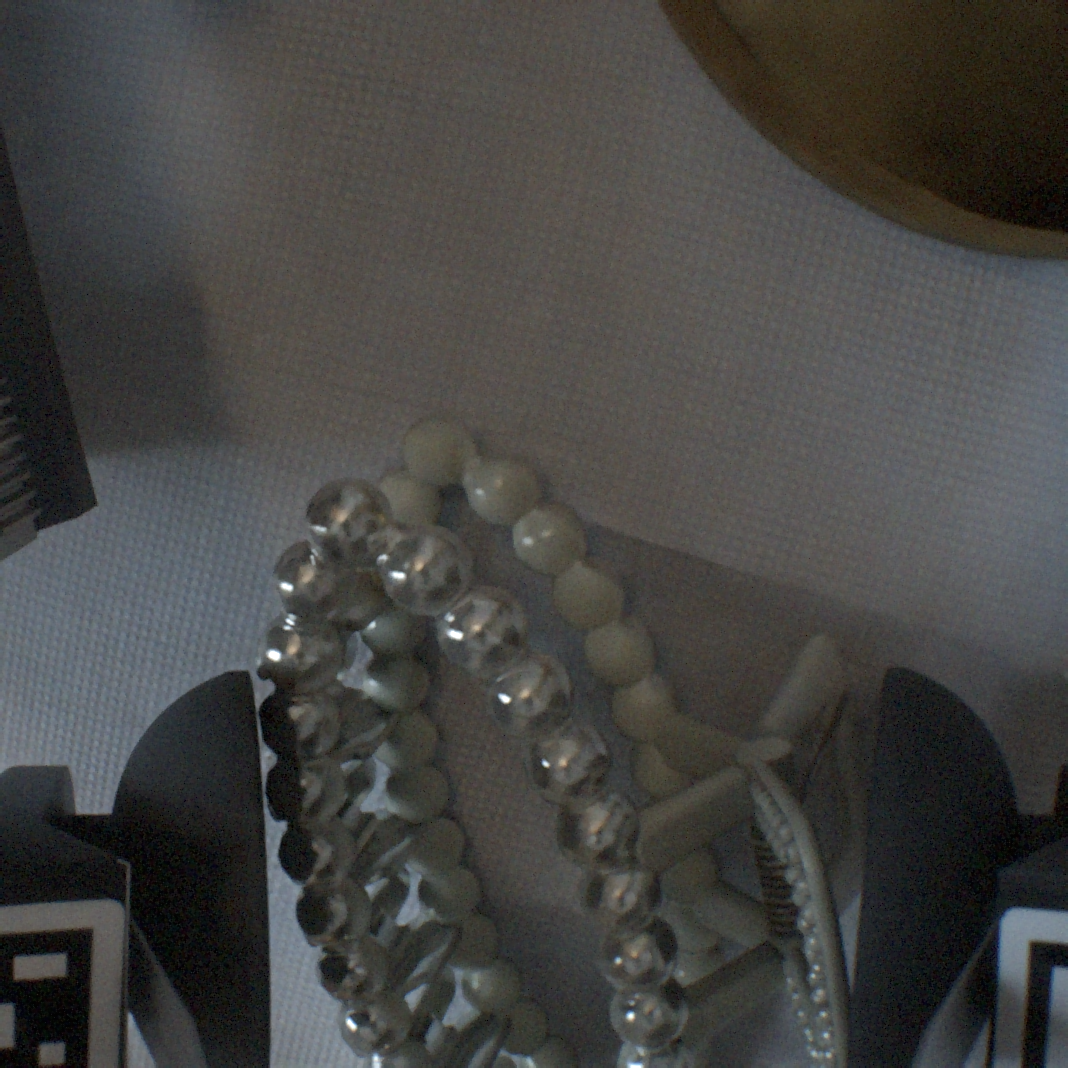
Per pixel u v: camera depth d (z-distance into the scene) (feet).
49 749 0.516
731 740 0.375
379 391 0.439
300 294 0.437
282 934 0.514
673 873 0.420
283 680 0.359
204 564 0.474
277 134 0.423
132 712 0.501
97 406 0.467
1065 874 0.203
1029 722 0.410
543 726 0.331
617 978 0.345
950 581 0.405
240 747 0.318
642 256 0.404
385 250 0.425
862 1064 0.270
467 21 0.396
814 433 0.405
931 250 0.378
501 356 0.425
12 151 0.448
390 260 0.425
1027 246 0.354
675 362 0.411
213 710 0.334
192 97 0.426
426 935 0.465
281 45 0.413
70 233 0.451
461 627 0.332
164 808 0.316
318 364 0.442
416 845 0.449
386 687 0.442
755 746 0.365
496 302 0.421
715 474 0.418
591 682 0.449
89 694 0.504
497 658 0.332
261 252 0.436
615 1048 0.491
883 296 0.386
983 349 0.381
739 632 0.430
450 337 0.428
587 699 0.451
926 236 0.377
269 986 0.295
